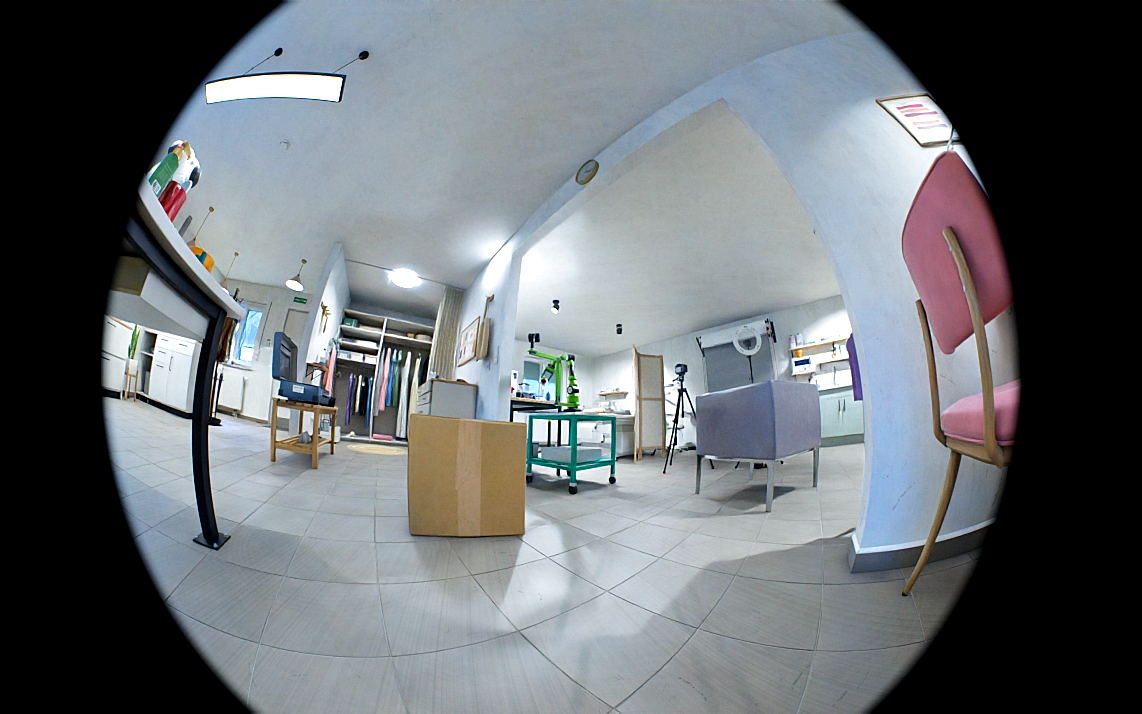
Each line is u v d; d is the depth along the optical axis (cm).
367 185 159.3
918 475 18.4
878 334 36.3
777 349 369.9
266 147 62.4
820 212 49.1
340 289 284.6
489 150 152.5
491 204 213.2
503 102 111.6
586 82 97.3
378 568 52.7
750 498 126.4
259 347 250.0
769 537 70.8
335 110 74.2
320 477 118.4
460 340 341.8
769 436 106.5
